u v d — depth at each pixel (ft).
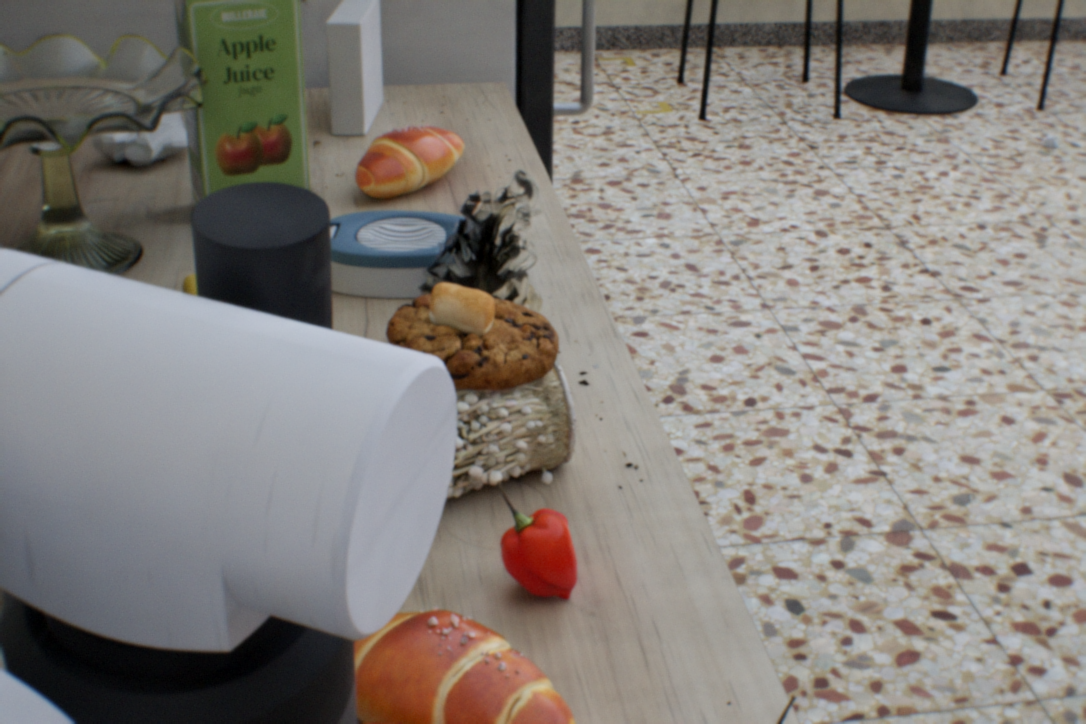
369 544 1.008
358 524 0.977
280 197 1.214
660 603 2.469
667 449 2.932
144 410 1.000
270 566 0.987
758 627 7.341
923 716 6.752
